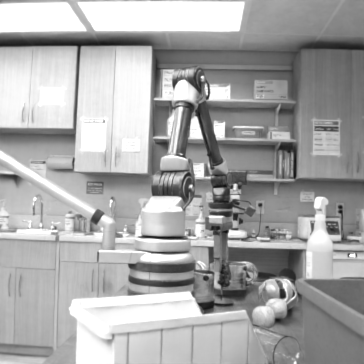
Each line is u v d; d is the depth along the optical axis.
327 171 3.622
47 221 4.029
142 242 0.922
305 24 3.436
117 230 3.991
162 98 3.811
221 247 1.226
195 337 0.575
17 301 3.395
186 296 0.735
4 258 3.421
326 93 3.662
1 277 3.413
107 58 3.775
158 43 3.962
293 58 4.026
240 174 3.685
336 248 3.273
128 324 0.530
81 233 3.425
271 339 0.734
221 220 1.206
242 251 3.914
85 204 0.932
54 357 0.756
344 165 3.618
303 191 3.945
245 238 3.542
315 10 3.179
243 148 3.999
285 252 3.894
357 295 0.585
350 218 3.912
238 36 3.739
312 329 0.528
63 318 3.369
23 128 3.804
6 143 4.115
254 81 3.816
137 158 3.709
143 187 4.023
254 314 0.979
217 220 1.211
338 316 0.425
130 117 3.733
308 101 3.666
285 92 3.766
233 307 1.197
